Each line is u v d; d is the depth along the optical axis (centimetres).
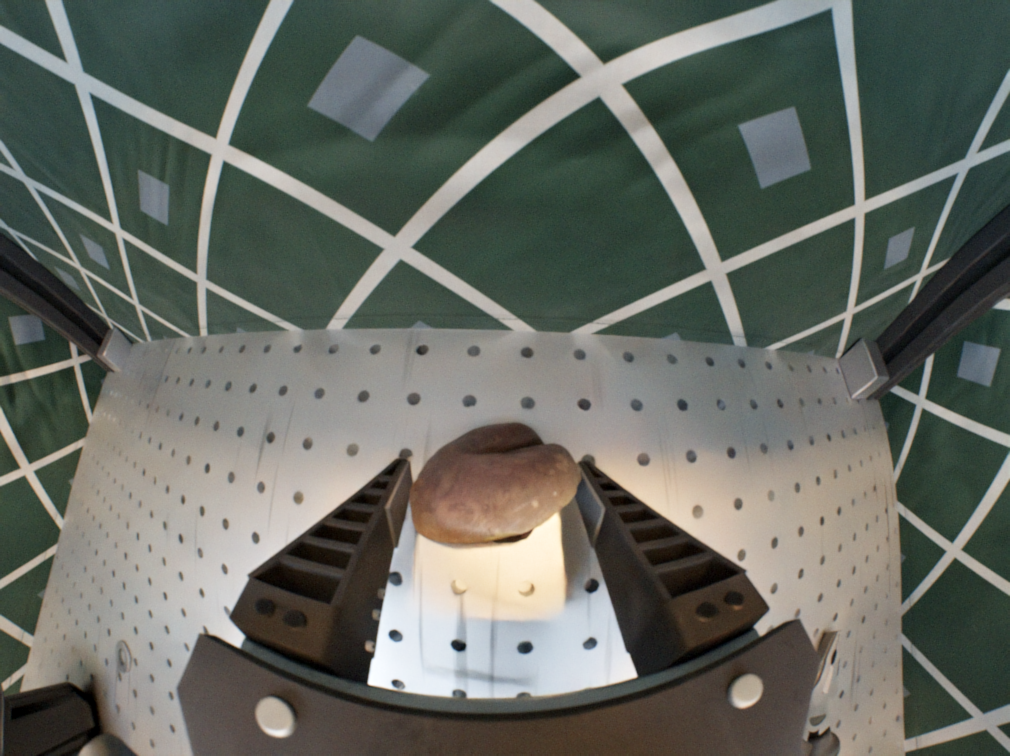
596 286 13.0
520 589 11.2
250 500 10.8
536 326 15.6
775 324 14.1
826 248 8.7
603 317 14.8
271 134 5.9
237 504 10.5
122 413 11.1
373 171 8.2
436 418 13.5
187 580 7.3
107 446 9.1
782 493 11.8
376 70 5.1
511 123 7.1
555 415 13.8
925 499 6.5
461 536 7.5
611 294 13.4
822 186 6.3
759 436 13.4
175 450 11.1
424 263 12.0
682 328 15.2
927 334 7.1
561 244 11.2
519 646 9.7
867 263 8.2
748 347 16.2
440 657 8.6
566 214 10.0
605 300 13.8
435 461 9.8
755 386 14.9
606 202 9.4
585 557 10.9
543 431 13.4
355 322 15.2
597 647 9.0
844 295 10.8
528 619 9.6
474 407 13.8
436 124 7.0
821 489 11.7
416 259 11.8
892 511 9.5
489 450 10.2
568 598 10.1
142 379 13.0
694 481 12.4
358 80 5.2
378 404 13.7
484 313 14.7
